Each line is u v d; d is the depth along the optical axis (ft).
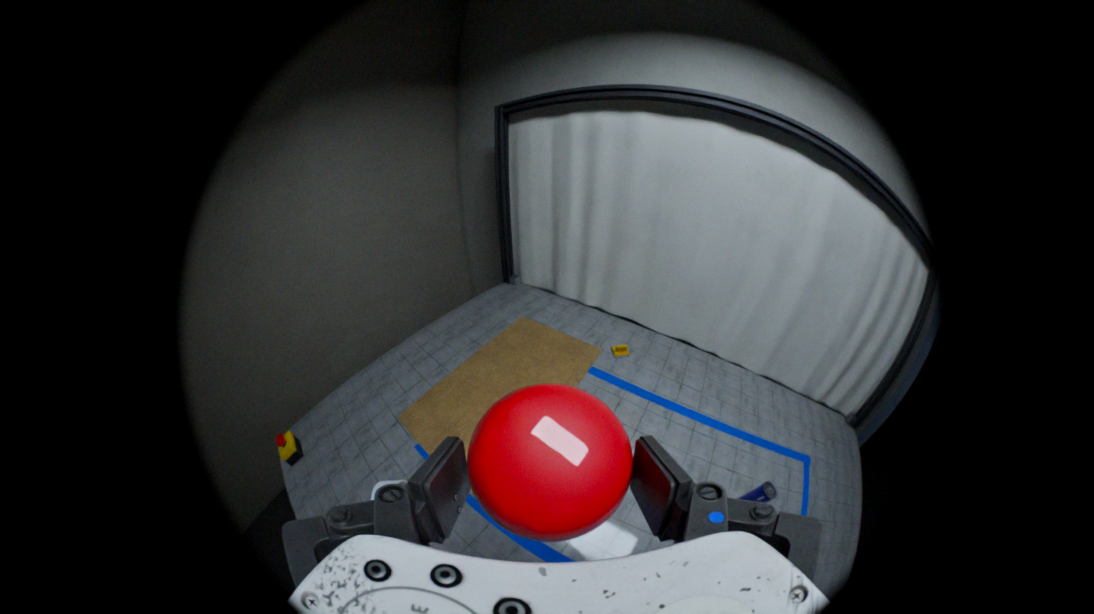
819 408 1.484
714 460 1.354
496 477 0.240
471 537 0.973
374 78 1.379
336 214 2.283
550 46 1.646
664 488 0.210
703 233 1.794
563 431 0.278
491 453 0.258
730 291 1.891
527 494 0.229
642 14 0.814
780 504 0.891
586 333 2.562
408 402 1.730
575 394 0.326
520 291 3.276
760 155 1.095
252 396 1.350
